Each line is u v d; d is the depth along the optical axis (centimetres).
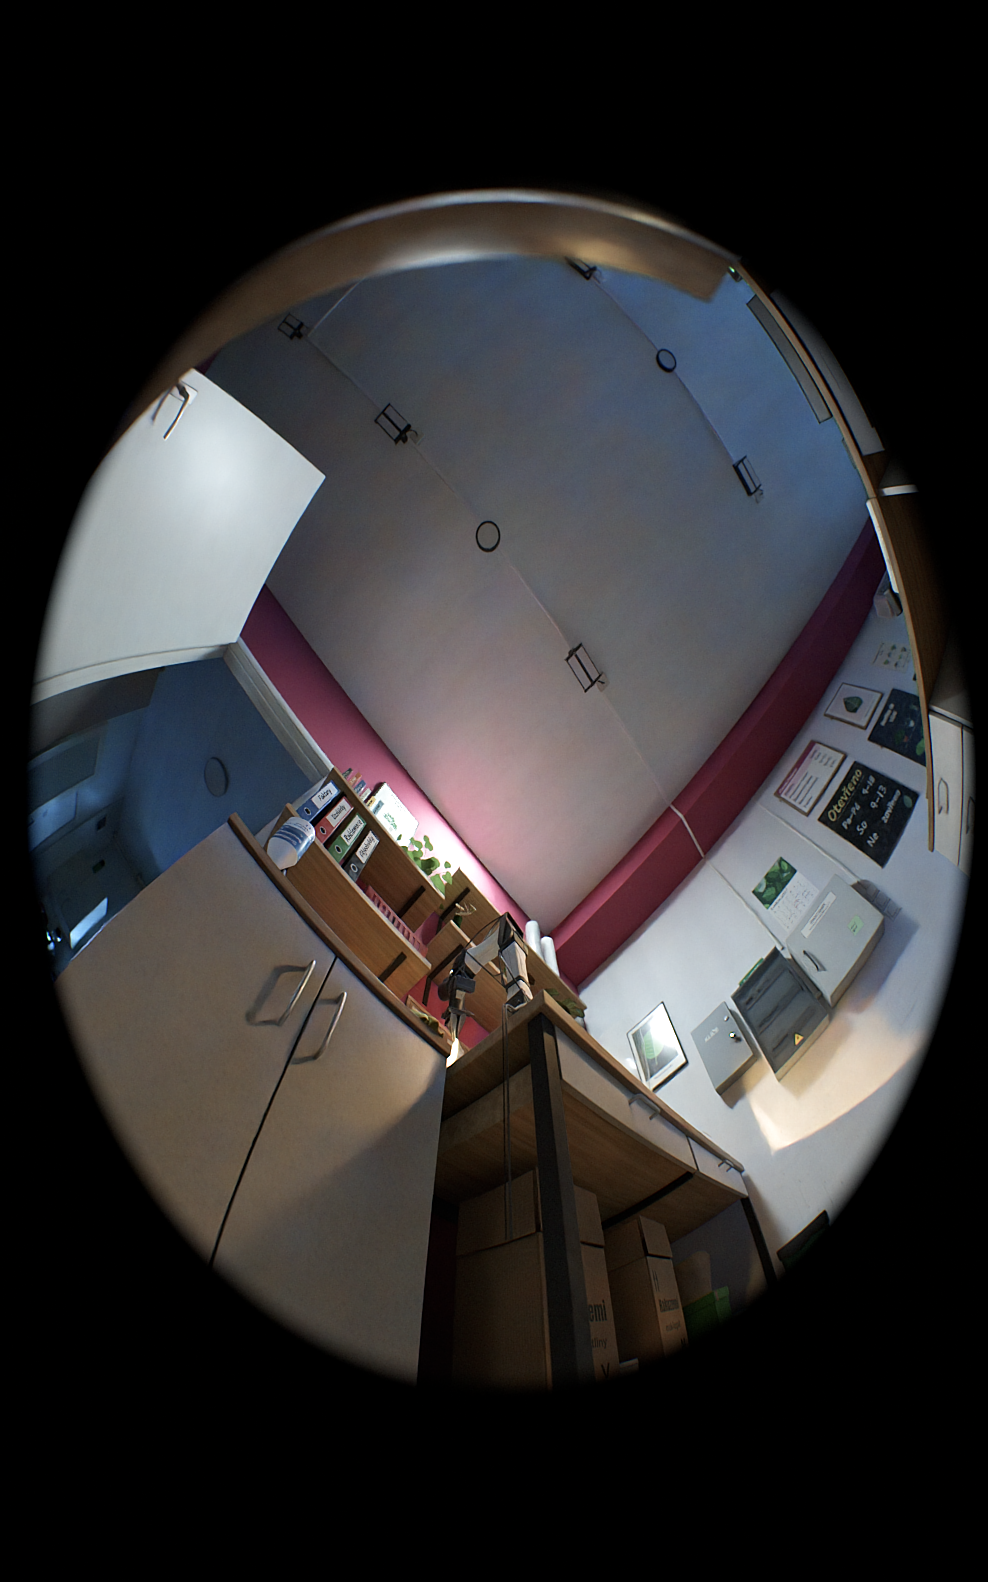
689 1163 73.8
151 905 38.2
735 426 198.1
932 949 74.0
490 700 254.4
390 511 220.8
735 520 219.1
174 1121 24.6
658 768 267.4
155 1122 21.9
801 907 164.5
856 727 182.8
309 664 224.7
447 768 266.0
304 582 230.4
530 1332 31.9
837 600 209.0
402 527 224.0
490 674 250.1
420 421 204.6
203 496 83.6
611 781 269.5
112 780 236.0
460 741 261.3
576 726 259.3
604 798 272.8
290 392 189.6
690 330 176.4
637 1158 70.4
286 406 192.7
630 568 231.8
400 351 188.0
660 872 263.6
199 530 91.7
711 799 249.7
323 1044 50.5
